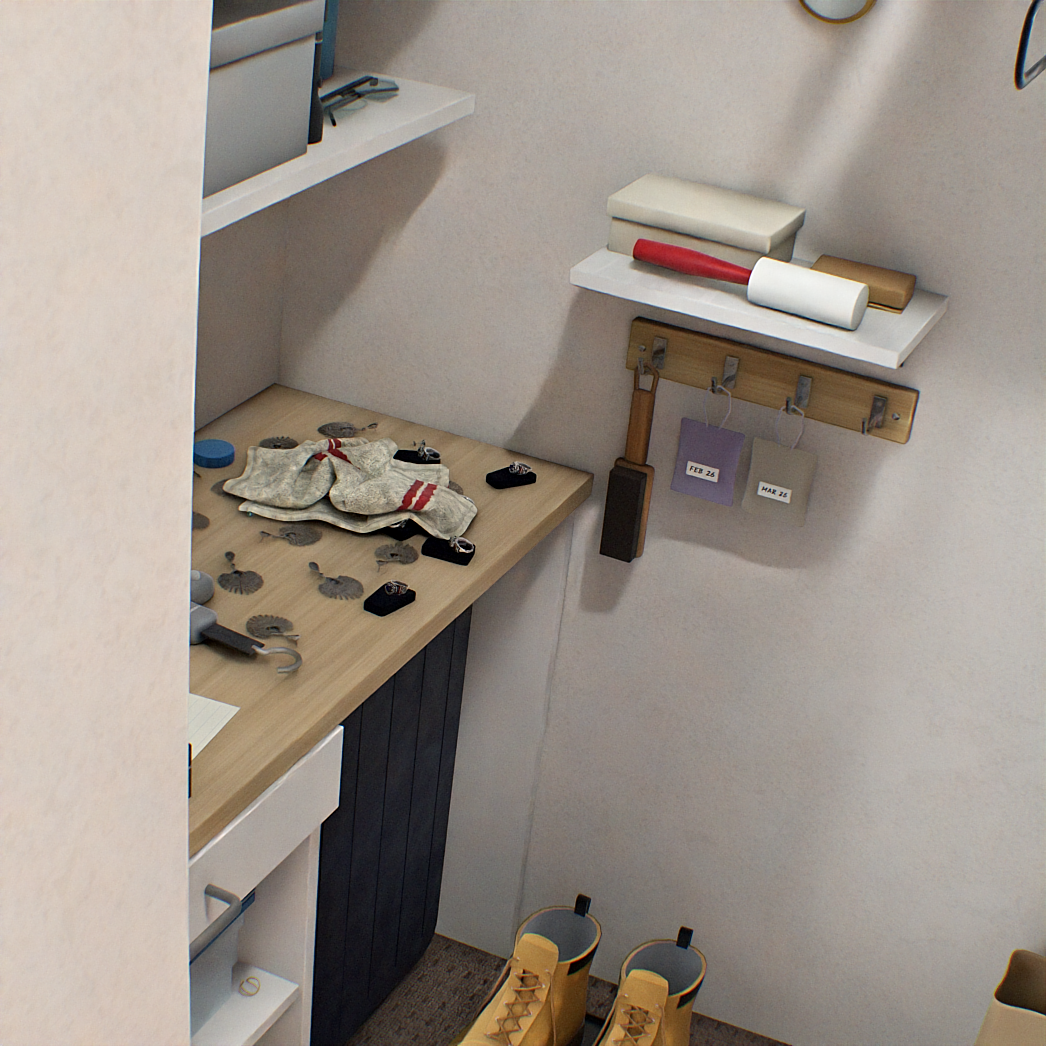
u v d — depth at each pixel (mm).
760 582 2097
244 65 1553
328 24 1881
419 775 2203
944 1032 2255
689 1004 2163
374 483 1935
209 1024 1792
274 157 1647
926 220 1838
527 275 2057
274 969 1863
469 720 2321
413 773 2182
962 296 1856
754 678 2154
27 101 348
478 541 1957
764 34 1826
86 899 465
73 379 393
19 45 340
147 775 475
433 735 2203
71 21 351
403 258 2114
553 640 2219
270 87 1601
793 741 2167
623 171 1956
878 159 1833
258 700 1669
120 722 455
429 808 2269
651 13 1866
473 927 2472
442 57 1986
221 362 2125
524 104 1970
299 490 1987
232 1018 1803
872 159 1835
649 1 1861
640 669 2215
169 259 411
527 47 1940
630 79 1907
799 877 2247
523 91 1964
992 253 1823
